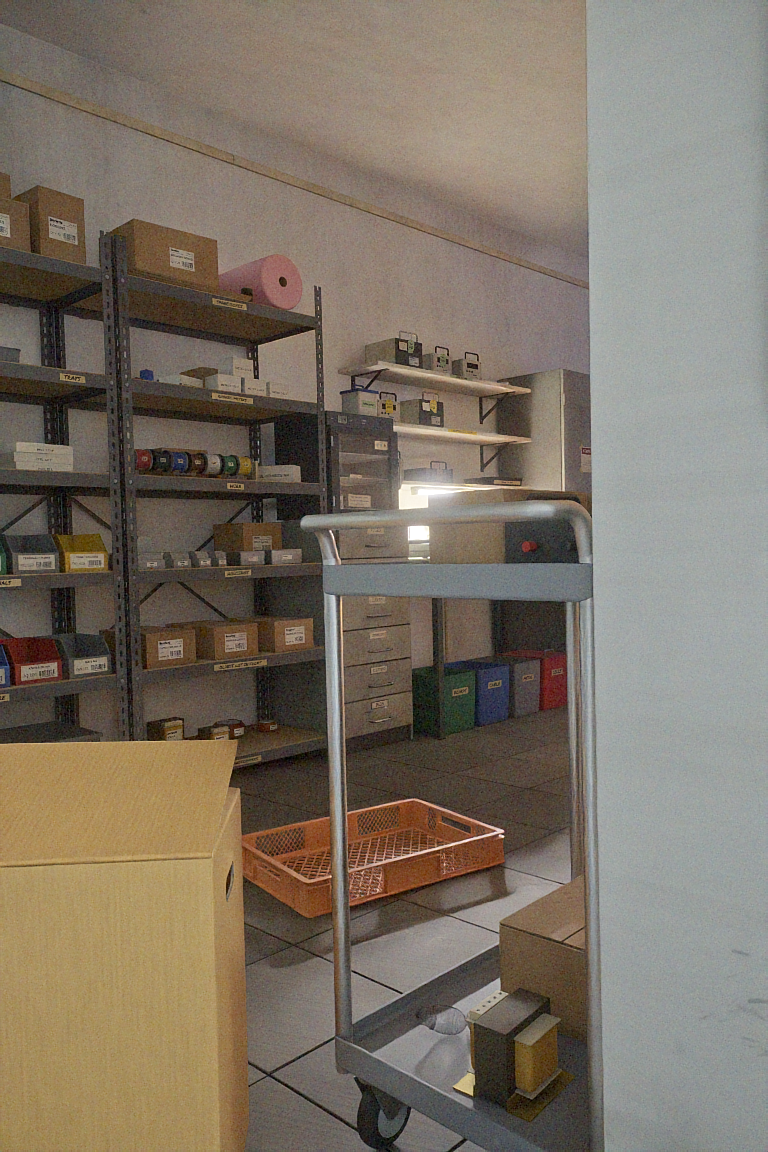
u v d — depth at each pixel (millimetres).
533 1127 1097
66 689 2857
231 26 3208
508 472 5144
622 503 820
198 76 3535
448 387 4758
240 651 3368
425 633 4783
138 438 3557
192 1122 1057
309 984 1781
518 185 4667
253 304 3371
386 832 2672
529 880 2300
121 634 2990
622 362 814
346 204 4339
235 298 3326
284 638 3518
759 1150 760
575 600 965
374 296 4489
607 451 828
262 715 3980
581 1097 1154
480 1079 1152
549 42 3360
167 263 3210
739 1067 768
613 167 813
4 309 3180
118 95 3489
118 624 2982
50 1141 1050
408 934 1997
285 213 4079
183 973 1050
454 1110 1116
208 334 3759
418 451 4731
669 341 782
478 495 1248
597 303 829
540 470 4993
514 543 1153
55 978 1044
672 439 784
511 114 3903
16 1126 1048
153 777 1226
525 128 4037
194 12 3123
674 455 783
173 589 3675
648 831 816
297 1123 1356
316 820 2540
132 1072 1052
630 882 831
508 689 4394
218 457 3373
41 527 3279
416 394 4716
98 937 1044
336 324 4307
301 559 3597
